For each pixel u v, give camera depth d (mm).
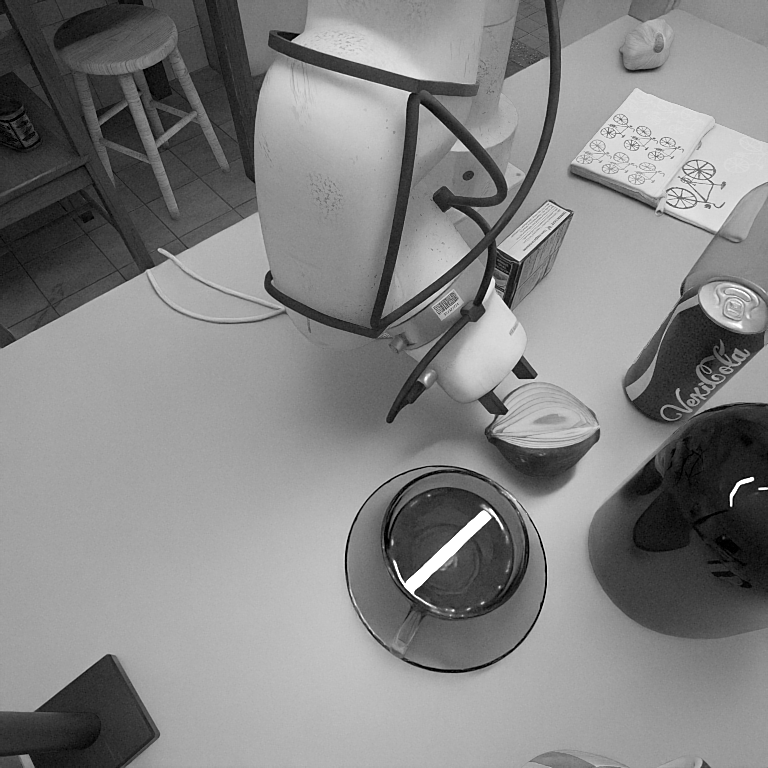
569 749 326
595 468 433
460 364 359
